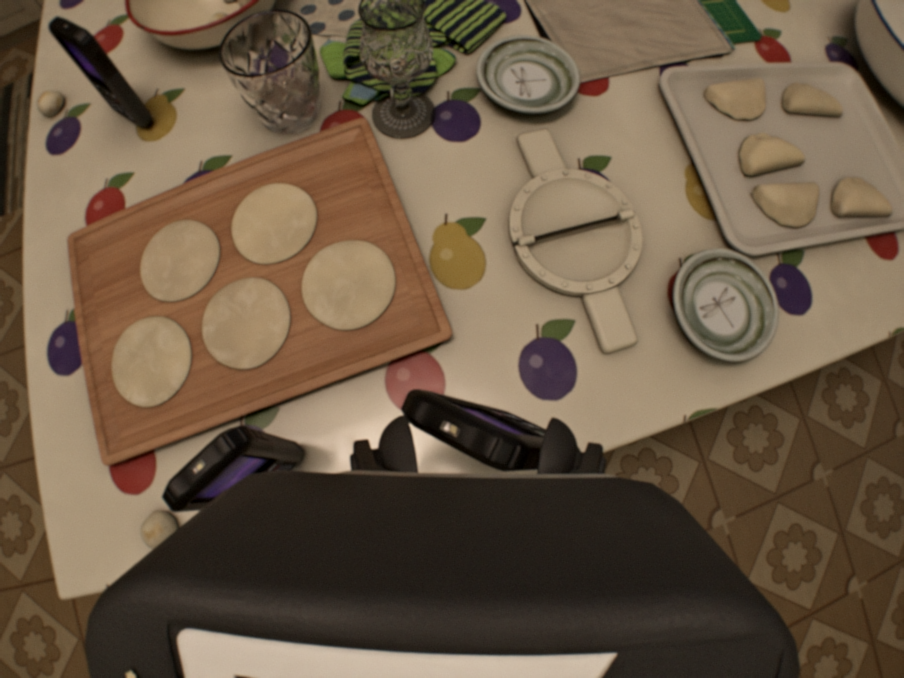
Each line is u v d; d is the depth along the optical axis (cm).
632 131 47.4
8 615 100.5
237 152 46.1
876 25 43.8
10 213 127.9
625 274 42.2
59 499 37.7
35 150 46.3
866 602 105.4
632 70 49.0
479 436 21.9
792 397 118.4
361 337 41.0
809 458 114.6
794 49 51.5
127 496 38.0
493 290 42.9
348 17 50.1
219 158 45.9
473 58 49.2
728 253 41.8
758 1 53.4
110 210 44.5
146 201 43.3
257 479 5.1
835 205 45.2
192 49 47.0
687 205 45.4
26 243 43.5
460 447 22.3
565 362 41.5
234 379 40.0
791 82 49.8
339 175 44.7
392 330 41.2
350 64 46.7
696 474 113.5
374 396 40.6
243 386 39.9
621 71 49.0
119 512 37.6
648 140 47.1
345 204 44.0
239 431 27.5
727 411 117.3
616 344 40.9
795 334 42.5
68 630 100.7
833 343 42.4
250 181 44.5
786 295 43.5
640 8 51.1
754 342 40.7
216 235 43.1
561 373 41.3
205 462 26.4
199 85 48.2
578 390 41.0
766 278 41.2
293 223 43.2
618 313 41.5
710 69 48.1
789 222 44.4
